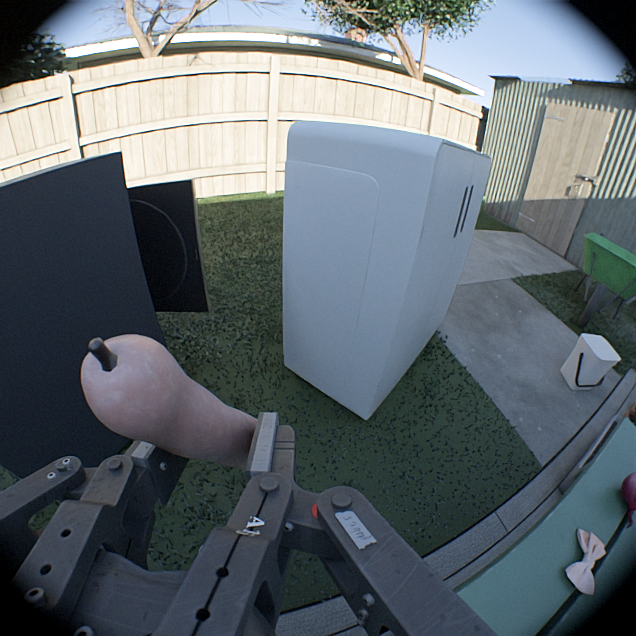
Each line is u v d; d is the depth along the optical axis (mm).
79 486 57
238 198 3081
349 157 538
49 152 1900
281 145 3009
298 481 768
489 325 1462
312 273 765
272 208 2802
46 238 394
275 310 1400
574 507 310
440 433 919
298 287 828
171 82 2089
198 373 1074
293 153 619
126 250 596
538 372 1173
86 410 598
